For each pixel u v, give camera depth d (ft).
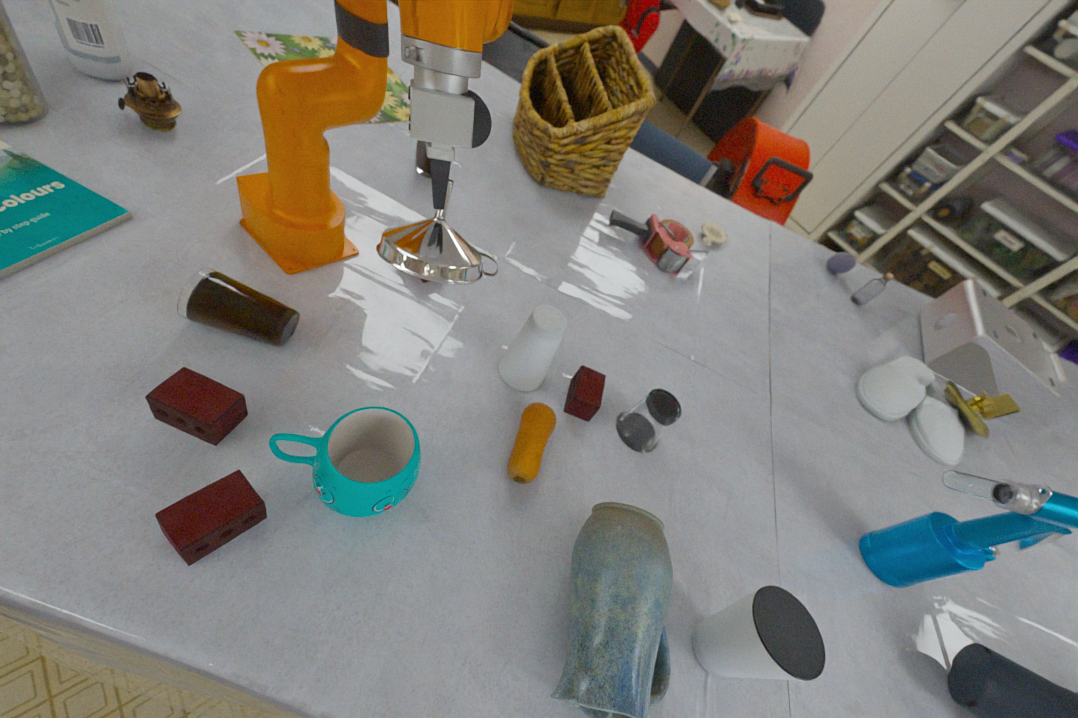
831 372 3.946
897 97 8.960
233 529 1.871
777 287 4.437
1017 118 8.216
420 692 1.856
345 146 3.481
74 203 2.474
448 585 2.074
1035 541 2.529
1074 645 3.127
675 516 2.660
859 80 9.270
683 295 3.899
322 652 1.827
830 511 3.078
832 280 4.841
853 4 10.014
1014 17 7.855
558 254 3.649
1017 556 3.407
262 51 3.732
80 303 2.260
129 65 3.104
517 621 2.090
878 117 9.202
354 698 1.788
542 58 4.322
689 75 12.302
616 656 1.825
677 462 2.881
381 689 1.824
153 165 2.816
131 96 2.805
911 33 8.658
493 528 2.270
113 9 2.923
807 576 2.744
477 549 2.193
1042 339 8.648
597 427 2.821
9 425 1.933
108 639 1.781
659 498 2.689
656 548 2.031
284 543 1.971
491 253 3.374
